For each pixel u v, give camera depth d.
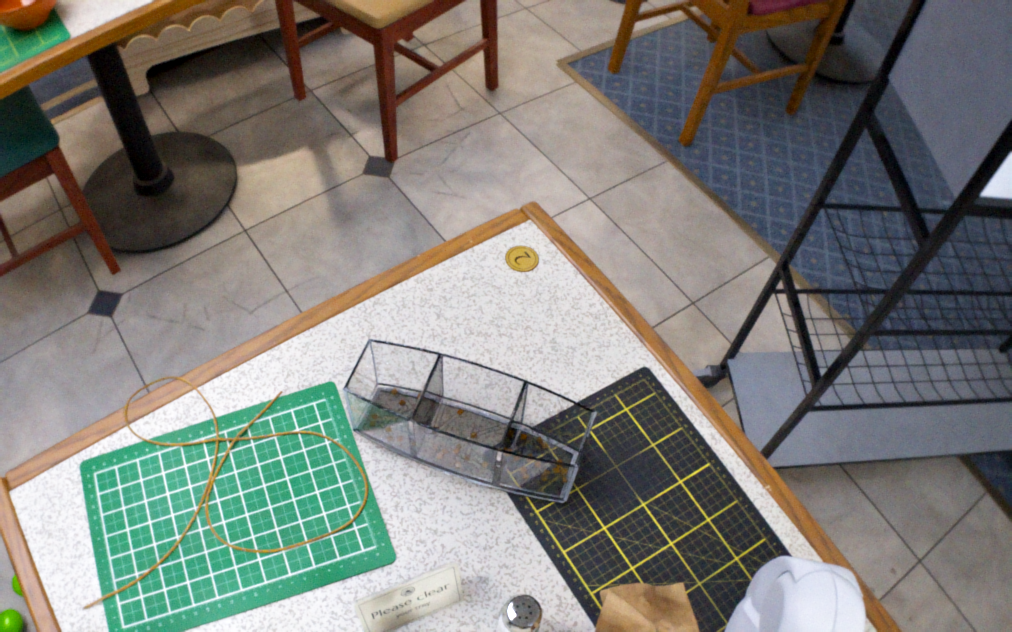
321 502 0.790
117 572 0.754
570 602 0.744
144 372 1.737
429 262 0.933
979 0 0.705
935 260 1.899
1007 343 1.582
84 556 0.764
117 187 1.971
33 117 1.475
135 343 1.774
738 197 1.984
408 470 0.809
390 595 0.688
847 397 1.557
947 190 2.028
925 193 2.017
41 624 0.729
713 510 0.783
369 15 1.618
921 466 1.616
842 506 1.576
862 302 1.079
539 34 2.308
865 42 2.321
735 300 1.824
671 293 1.832
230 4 2.143
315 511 0.785
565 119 2.116
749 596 0.713
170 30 2.042
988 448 1.497
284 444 0.820
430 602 0.723
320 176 2.013
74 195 1.601
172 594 0.744
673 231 1.924
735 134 2.102
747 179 2.017
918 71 0.850
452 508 0.790
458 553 0.768
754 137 2.098
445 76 2.205
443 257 0.937
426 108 2.136
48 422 1.679
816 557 0.760
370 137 2.081
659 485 0.797
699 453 0.813
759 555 0.759
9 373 1.741
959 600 1.468
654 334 0.885
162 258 1.892
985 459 1.622
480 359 0.871
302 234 1.919
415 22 1.711
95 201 1.960
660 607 0.715
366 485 0.795
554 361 0.869
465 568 0.761
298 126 2.108
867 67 2.254
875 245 1.917
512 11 2.369
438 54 2.256
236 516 0.783
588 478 0.801
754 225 1.938
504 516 0.785
